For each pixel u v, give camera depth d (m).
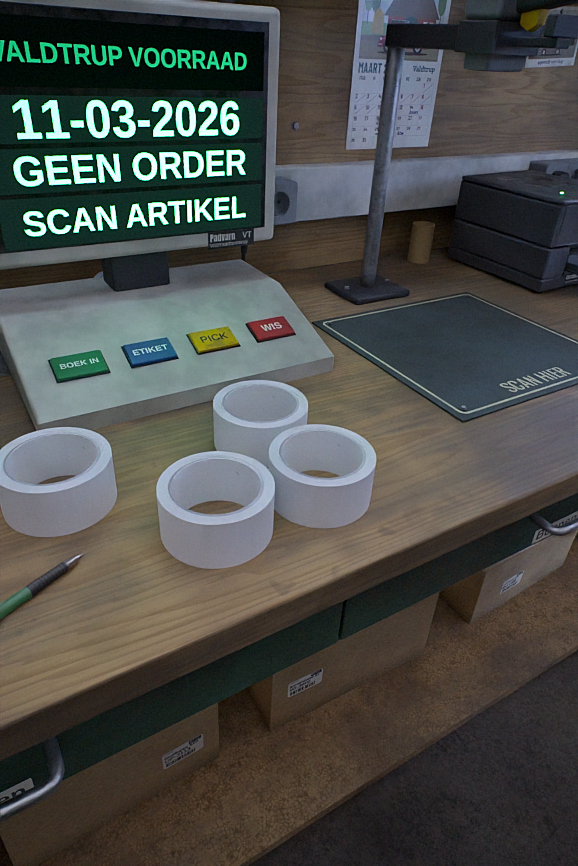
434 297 1.063
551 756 1.293
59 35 0.606
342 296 1.035
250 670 0.554
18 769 0.453
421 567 0.628
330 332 0.903
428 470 0.622
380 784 1.226
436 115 1.153
